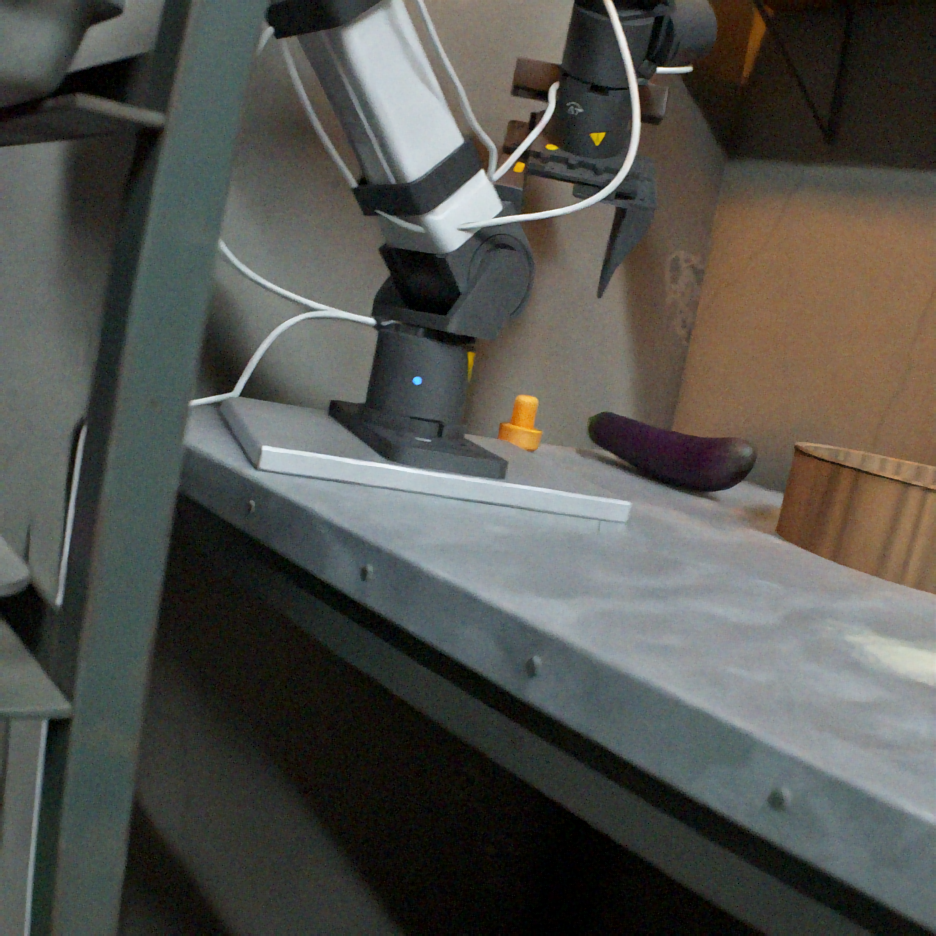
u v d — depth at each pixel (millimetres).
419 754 1063
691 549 608
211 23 310
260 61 812
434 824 1096
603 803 379
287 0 588
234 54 317
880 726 340
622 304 1093
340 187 878
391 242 696
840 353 1018
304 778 986
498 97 949
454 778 1098
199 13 307
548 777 401
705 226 1141
